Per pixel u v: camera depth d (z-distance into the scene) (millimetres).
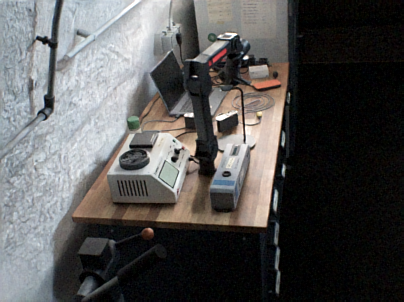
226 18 2848
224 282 1755
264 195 1697
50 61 1307
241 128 2148
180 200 1722
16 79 1247
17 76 1247
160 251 818
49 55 1425
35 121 1325
